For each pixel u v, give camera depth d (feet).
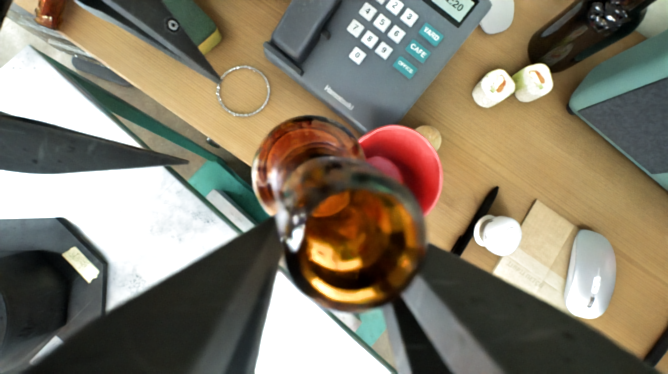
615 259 1.330
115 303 1.241
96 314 1.206
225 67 1.381
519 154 1.422
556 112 1.452
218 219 1.296
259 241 0.243
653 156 1.272
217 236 1.289
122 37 1.367
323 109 1.389
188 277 0.186
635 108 1.164
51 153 0.404
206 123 1.352
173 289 0.173
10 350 0.998
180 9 1.286
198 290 0.174
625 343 1.367
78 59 4.192
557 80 1.468
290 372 1.255
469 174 1.399
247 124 1.362
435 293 0.177
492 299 0.171
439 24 1.219
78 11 1.367
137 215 1.279
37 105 1.297
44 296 1.102
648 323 1.381
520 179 1.411
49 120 1.294
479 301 0.169
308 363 1.262
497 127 1.428
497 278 0.192
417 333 0.237
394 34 1.230
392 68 1.259
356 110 1.296
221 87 1.371
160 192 1.293
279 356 1.258
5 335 0.966
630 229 1.418
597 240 1.350
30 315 1.046
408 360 0.222
